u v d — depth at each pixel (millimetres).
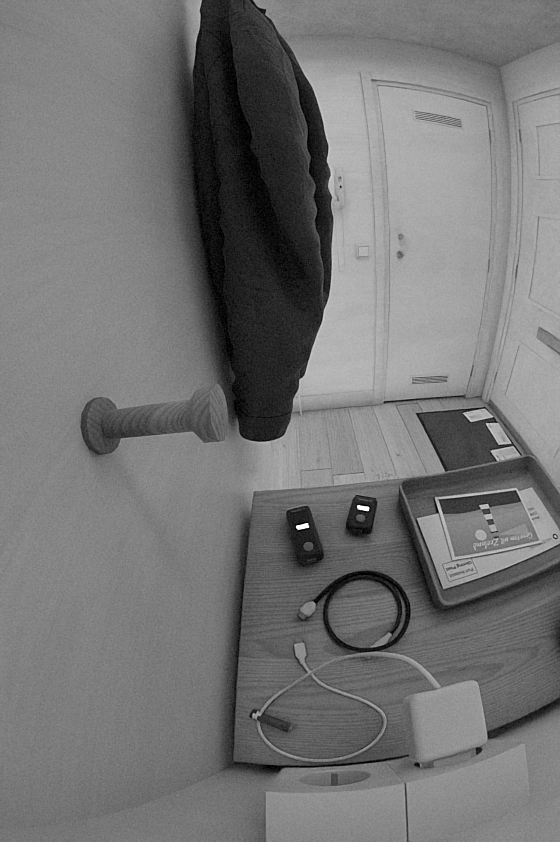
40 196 76
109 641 111
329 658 254
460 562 313
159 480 205
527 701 158
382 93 840
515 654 207
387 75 748
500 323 1634
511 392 1653
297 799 61
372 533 376
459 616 265
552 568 273
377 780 72
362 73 756
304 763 161
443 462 1588
